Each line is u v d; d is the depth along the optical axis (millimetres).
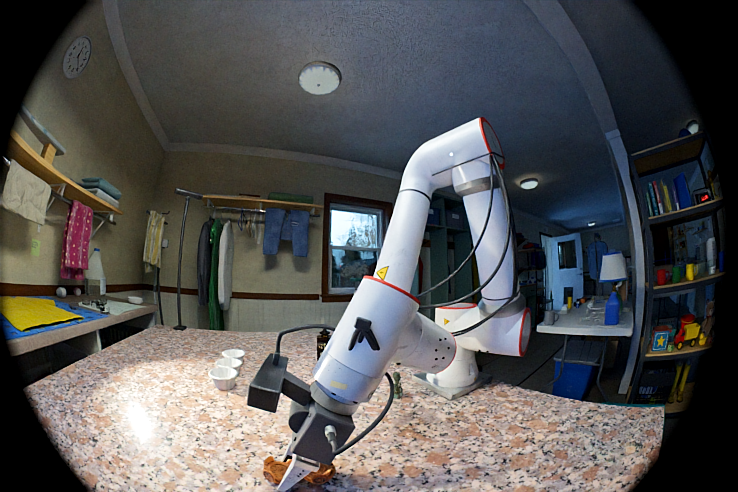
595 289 4789
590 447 107
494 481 150
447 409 392
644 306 654
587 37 405
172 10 410
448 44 919
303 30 855
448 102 1457
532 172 2369
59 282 389
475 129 356
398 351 243
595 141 1340
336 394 204
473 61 1008
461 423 328
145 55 608
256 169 2114
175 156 1746
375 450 277
